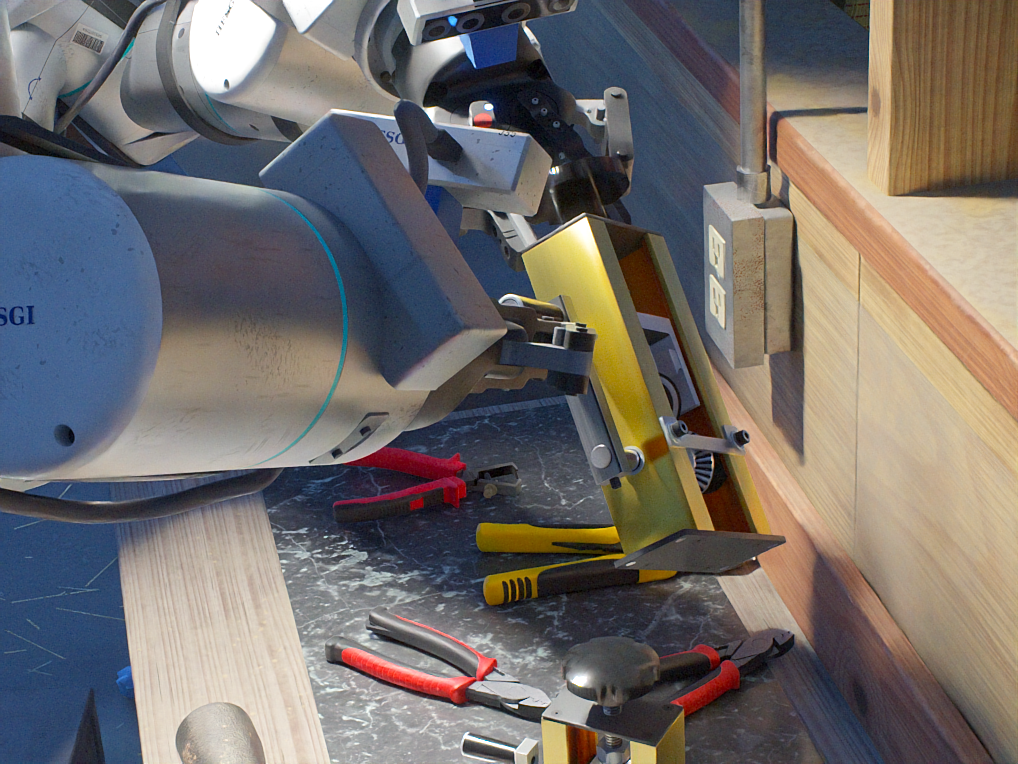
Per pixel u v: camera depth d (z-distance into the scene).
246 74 1.313
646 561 1.032
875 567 1.512
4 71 0.765
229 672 1.648
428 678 1.588
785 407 1.664
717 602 1.673
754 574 1.708
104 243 0.653
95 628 3.426
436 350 0.765
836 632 1.547
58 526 3.717
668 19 1.795
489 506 1.828
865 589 1.510
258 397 0.714
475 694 1.576
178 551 1.810
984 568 1.314
